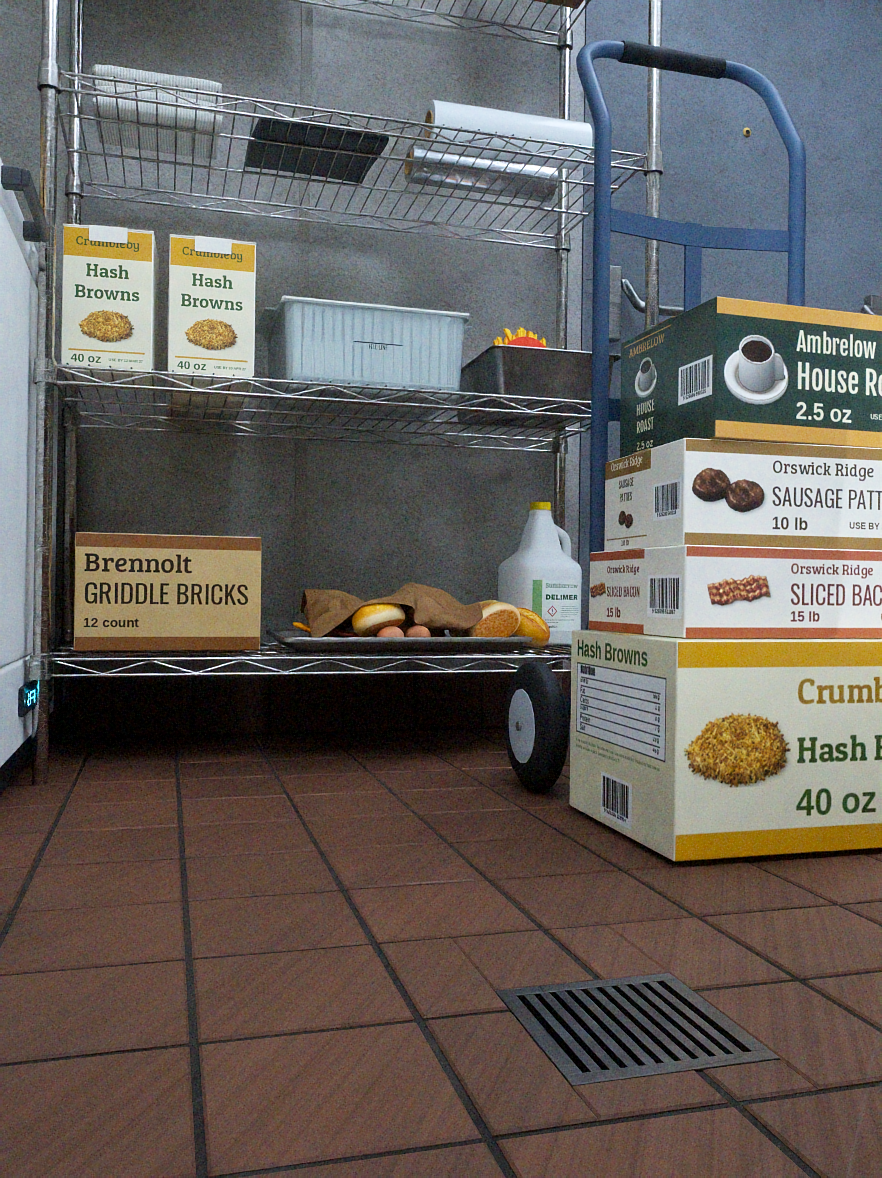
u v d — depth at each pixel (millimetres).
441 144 1786
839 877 1078
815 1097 604
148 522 2021
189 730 2036
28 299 1510
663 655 1133
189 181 2042
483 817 1343
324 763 1744
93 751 1847
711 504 1182
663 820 1128
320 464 2115
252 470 2077
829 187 2592
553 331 2258
